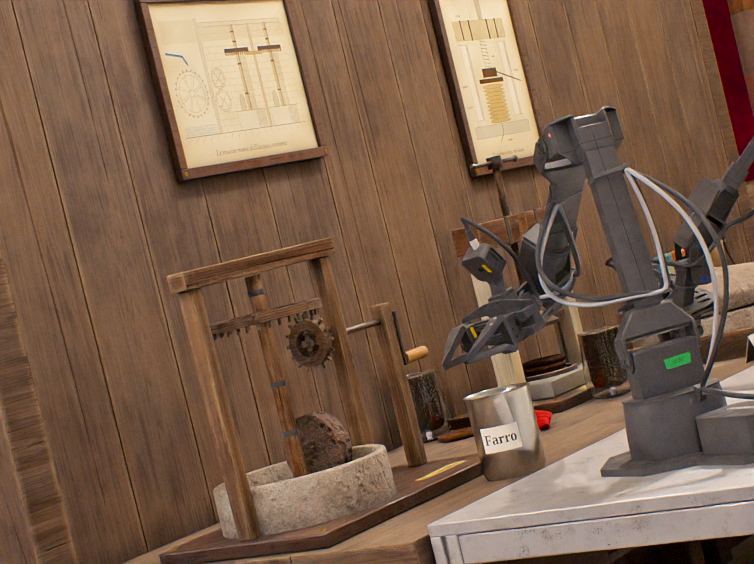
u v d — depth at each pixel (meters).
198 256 2.855
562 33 3.936
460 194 3.495
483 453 2.490
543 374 3.230
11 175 2.568
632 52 4.188
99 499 2.591
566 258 2.491
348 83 3.264
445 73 3.530
